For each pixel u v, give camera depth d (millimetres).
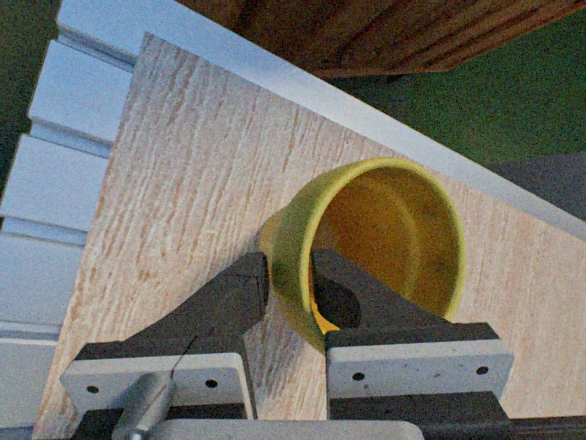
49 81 162
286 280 133
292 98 225
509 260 356
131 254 182
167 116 188
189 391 76
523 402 380
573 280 427
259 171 215
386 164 141
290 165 226
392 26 643
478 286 332
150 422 64
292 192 228
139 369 73
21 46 727
